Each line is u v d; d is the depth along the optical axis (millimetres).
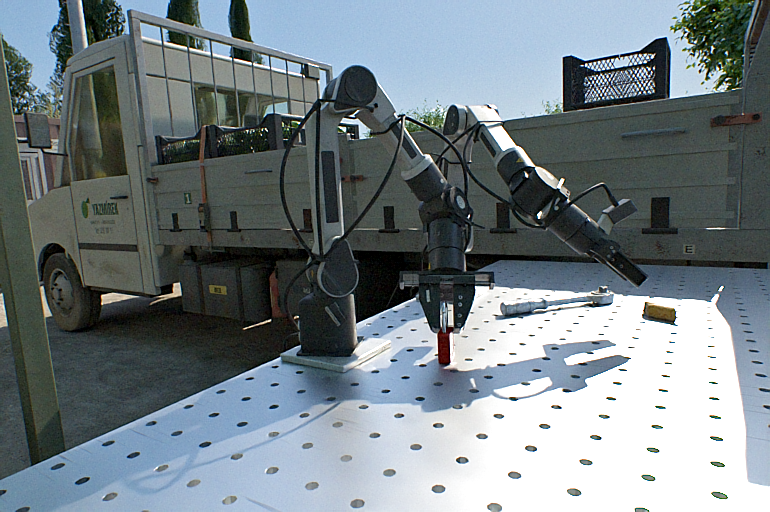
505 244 1820
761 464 428
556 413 543
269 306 2803
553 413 543
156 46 3194
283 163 673
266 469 464
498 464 451
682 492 397
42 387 1575
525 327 870
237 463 477
